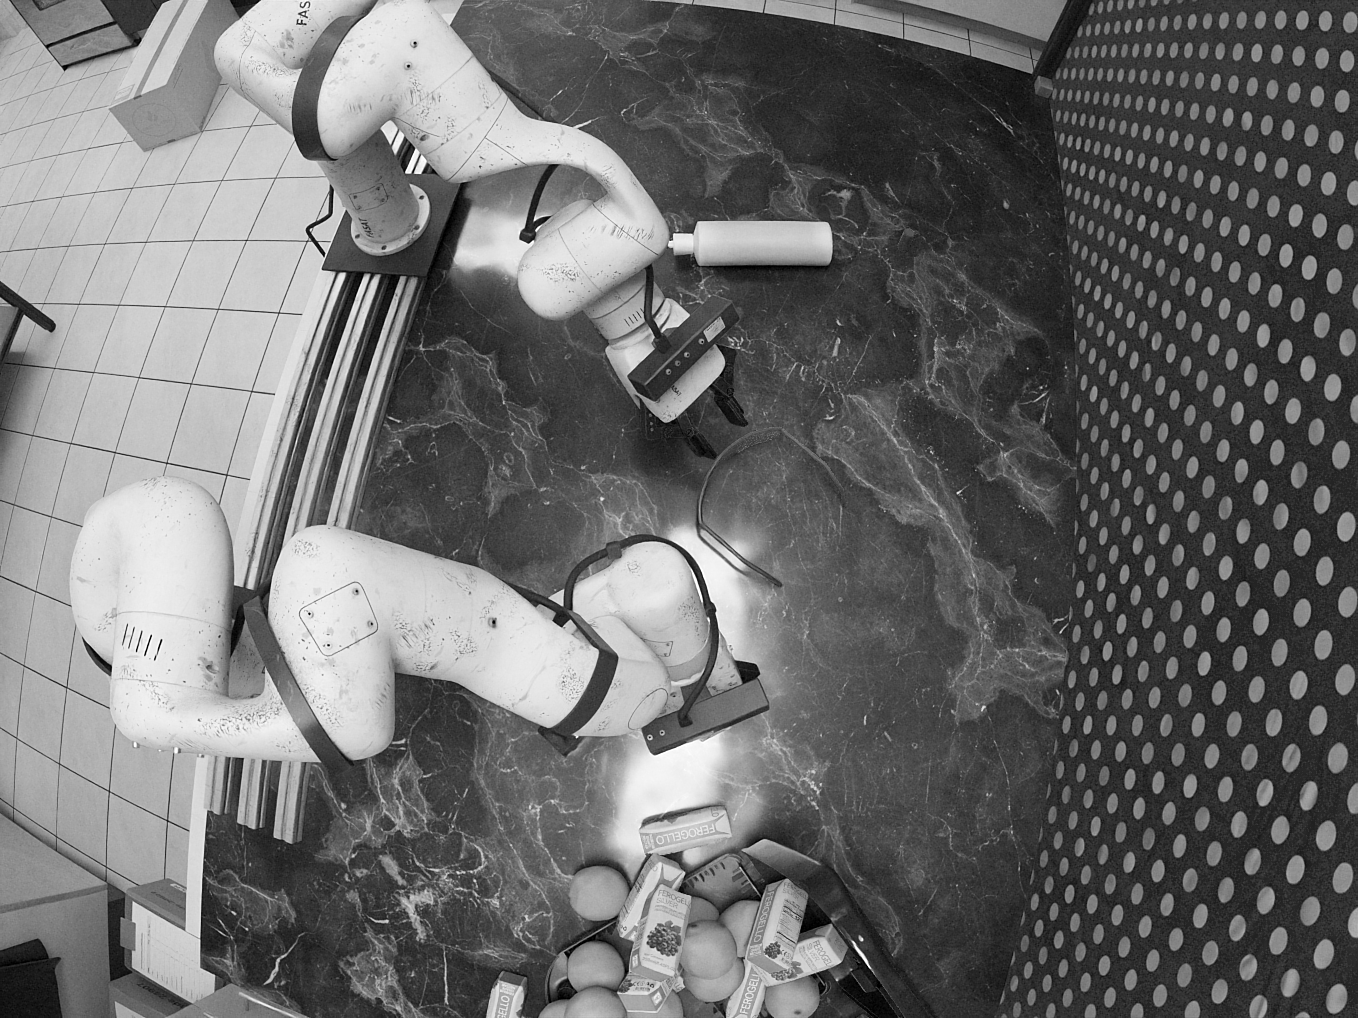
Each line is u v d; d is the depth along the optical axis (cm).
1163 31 70.6
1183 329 71.5
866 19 225.2
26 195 216.9
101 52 230.1
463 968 82.9
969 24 223.0
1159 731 65.8
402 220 98.5
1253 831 46.3
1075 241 103.8
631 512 96.6
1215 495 63.0
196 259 203.4
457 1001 81.7
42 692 170.6
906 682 91.7
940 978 82.4
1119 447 85.7
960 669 92.0
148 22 218.5
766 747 90.0
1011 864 85.9
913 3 215.1
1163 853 58.7
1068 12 96.3
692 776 89.2
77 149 220.8
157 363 195.0
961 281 104.6
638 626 66.3
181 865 161.0
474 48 116.2
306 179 209.3
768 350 101.7
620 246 63.4
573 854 86.8
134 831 162.5
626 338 77.8
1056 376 101.3
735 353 85.6
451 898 85.1
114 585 41.8
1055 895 77.5
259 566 92.0
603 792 88.7
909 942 83.8
